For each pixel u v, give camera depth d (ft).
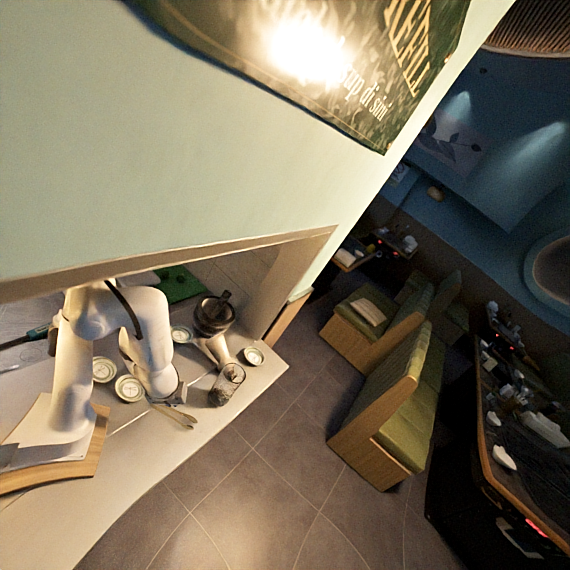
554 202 16.118
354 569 5.551
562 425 11.692
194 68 0.951
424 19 1.700
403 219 20.462
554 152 12.551
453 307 17.919
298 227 2.689
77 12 0.697
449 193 18.766
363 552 5.826
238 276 5.011
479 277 18.845
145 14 0.764
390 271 21.621
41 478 2.116
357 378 10.382
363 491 6.953
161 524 4.606
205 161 1.311
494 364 9.900
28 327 3.160
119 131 0.912
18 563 1.971
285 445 7.029
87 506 2.132
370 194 3.835
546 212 16.326
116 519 2.145
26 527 2.029
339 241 4.277
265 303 4.266
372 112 2.031
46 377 2.613
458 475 7.558
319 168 2.216
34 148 0.762
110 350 3.217
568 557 5.759
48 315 3.404
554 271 16.656
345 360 10.842
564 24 10.605
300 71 1.222
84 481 2.207
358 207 3.814
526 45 11.407
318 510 6.065
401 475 6.711
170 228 1.430
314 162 2.093
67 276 1.114
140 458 2.532
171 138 1.095
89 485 2.203
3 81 0.685
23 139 0.741
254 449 6.572
